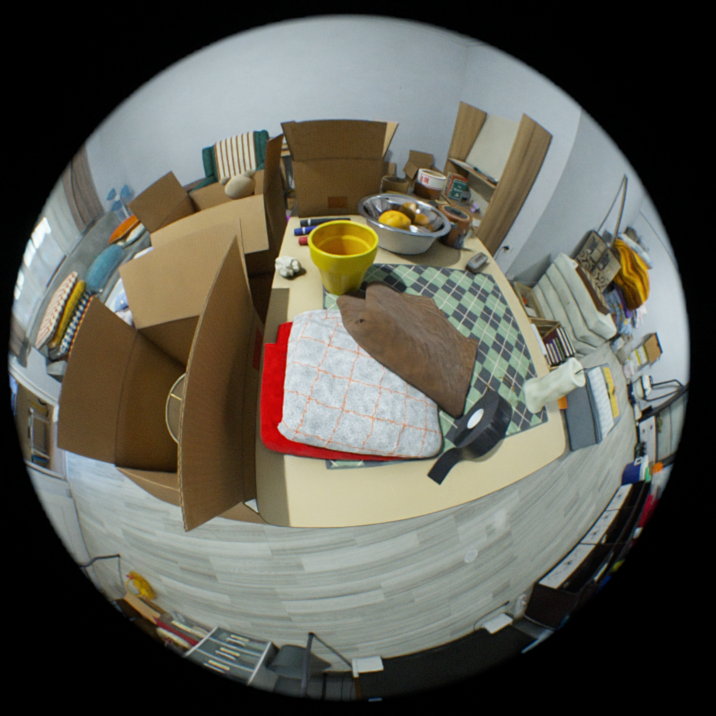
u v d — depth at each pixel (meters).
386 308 0.234
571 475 0.759
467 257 0.430
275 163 0.421
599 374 0.785
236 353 0.302
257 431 0.250
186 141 0.919
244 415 0.324
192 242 0.305
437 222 0.399
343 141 0.290
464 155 1.110
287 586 0.573
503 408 0.187
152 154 0.800
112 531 0.402
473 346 0.303
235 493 0.227
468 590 0.520
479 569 0.586
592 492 0.633
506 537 0.659
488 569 0.573
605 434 0.562
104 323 0.260
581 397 0.817
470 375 0.278
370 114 1.129
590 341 0.877
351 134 0.274
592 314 0.747
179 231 0.381
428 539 0.712
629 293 0.600
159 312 0.369
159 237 0.369
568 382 0.184
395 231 0.334
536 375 0.297
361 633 0.413
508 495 0.779
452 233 0.409
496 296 0.376
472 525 0.726
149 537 0.528
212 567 0.555
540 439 0.245
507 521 0.707
